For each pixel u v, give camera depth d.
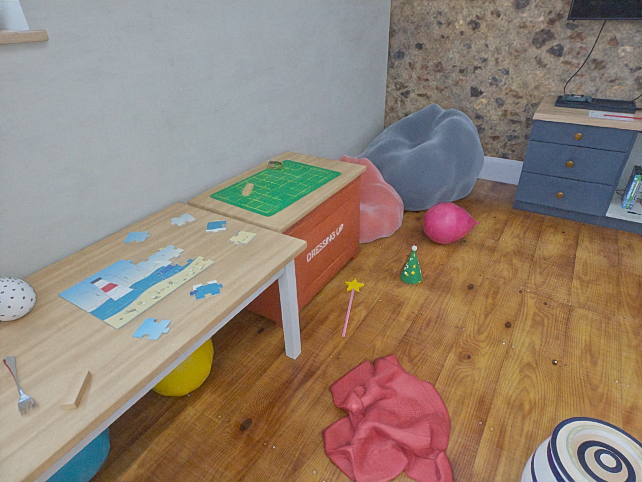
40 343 0.852
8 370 0.791
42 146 1.045
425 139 2.402
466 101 2.549
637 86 2.079
